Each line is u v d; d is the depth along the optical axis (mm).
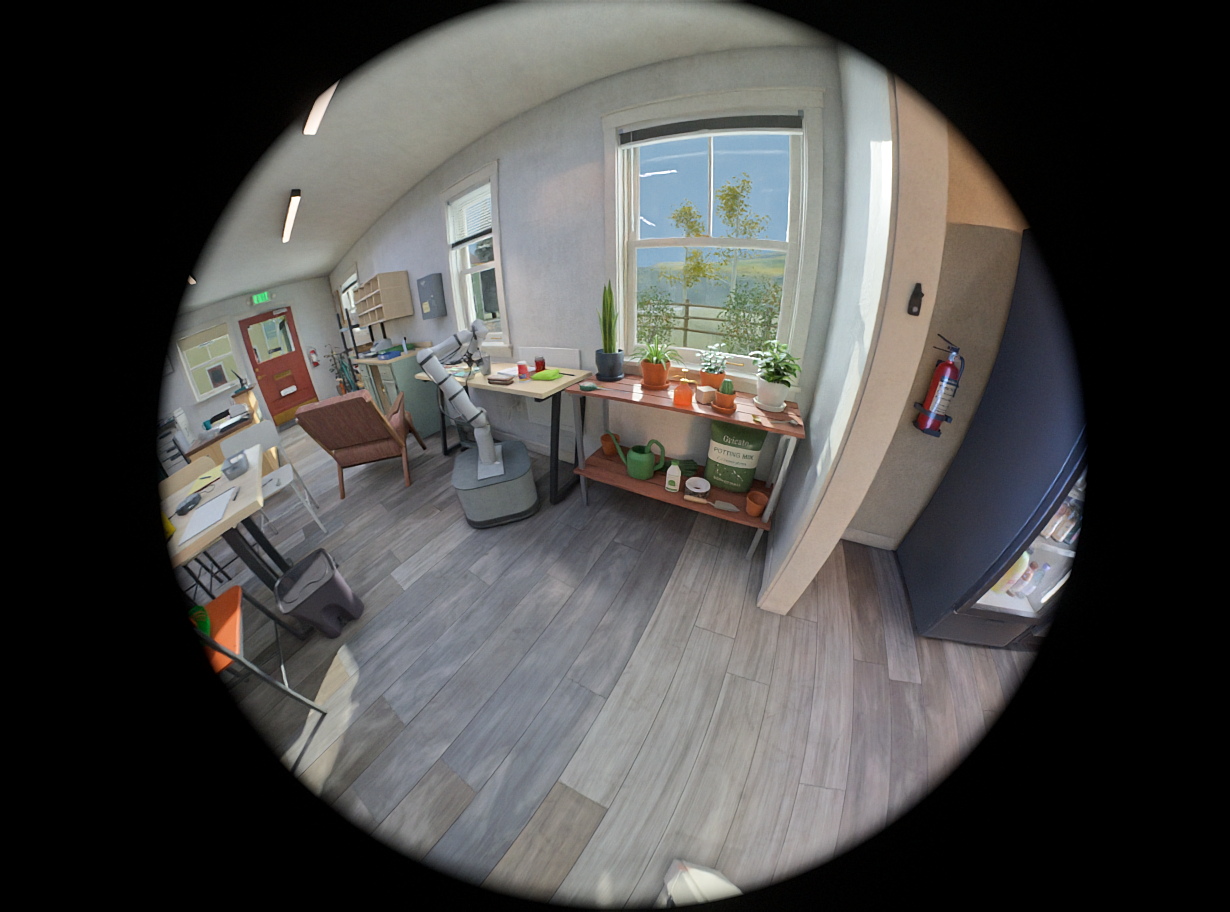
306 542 1209
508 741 614
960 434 813
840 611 973
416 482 1860
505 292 1666
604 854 327
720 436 1270
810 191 732
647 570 1282
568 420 1905
